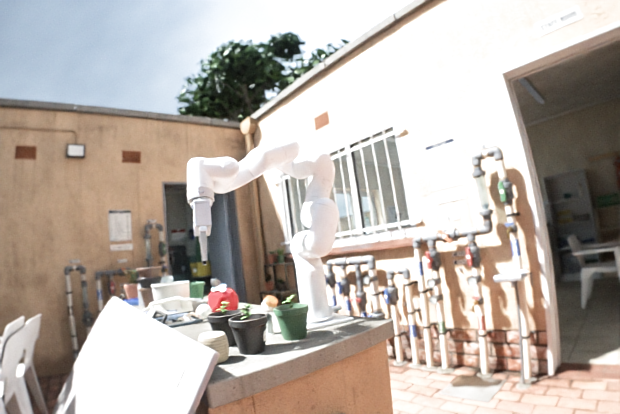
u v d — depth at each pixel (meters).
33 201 2.852
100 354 1.405
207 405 0.604
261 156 1.041
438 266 2.261
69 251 3.007
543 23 1.689
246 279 4.274
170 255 6.237
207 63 8.769
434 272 2.266
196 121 4.198
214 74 9.062
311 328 0.993
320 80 3.398
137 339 1.054
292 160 1.129
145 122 3.795
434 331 2.371
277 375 0.705
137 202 3.578
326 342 0.836
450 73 2.252
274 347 0.842
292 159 1.121
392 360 2.586
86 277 3.067
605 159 3.851
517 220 1.909
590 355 1.742
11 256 2.624
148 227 3.497
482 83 2.063
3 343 1.105
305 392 0.763
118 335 1.313
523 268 1.869
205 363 0.611
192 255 6.457
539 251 1.792
